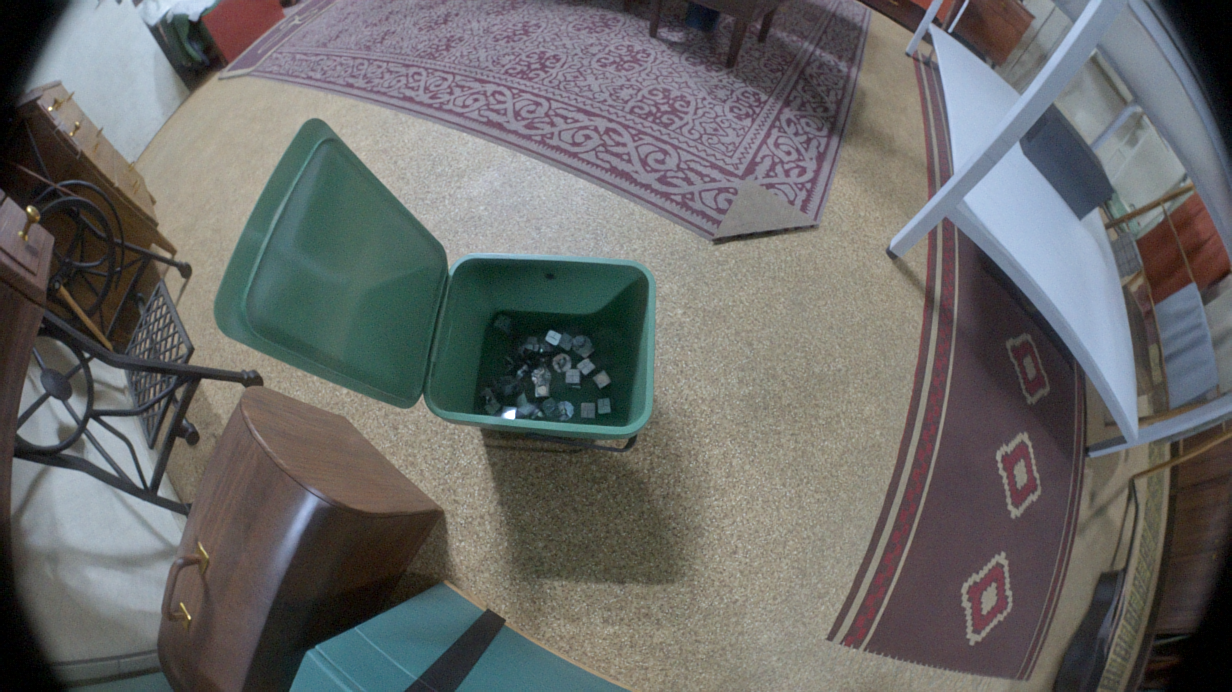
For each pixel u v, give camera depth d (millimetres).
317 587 292
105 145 360
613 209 714
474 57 886
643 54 897
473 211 705
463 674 285
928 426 596
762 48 961
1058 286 471
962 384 627
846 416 604
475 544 522
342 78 887
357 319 312
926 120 938
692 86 852
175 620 167
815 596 506
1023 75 1192
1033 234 510
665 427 591
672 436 587
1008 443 585
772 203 720
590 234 694
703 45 936
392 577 468
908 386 625
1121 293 520
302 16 1185
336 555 308
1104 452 495
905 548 523
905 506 548
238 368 583
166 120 990
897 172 818
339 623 355
